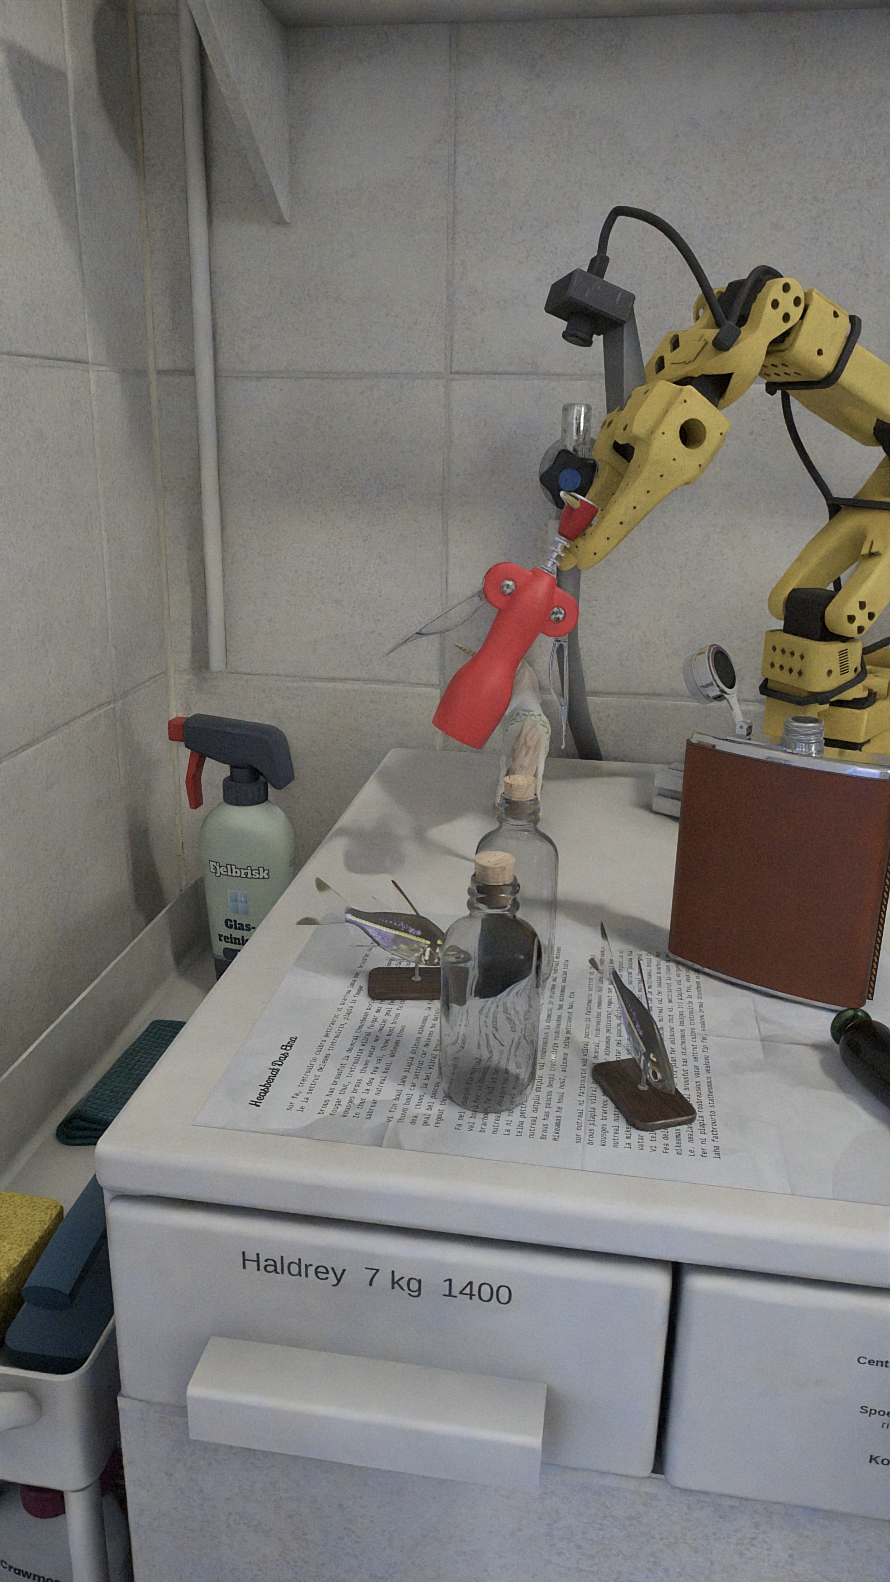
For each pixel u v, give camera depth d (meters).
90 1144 0.717
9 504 0.723
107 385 0.845
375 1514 0.455
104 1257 0.572
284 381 0.905
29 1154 0.706
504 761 0.757
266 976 0.547
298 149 0.851
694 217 0.823
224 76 0.730
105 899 0.900
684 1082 0.465
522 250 0.848
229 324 0.898
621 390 0.598
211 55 0.715
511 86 0.816
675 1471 0.419
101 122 0.809
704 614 0.908
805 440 0.856
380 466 0.913
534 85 0.813
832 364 0.592
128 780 0.928
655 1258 0.395
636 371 0.595
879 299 0.820
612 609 0.918
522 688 0.791
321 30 0.825
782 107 0.793
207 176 0.868
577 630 0.882
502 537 0.915
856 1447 0.402
